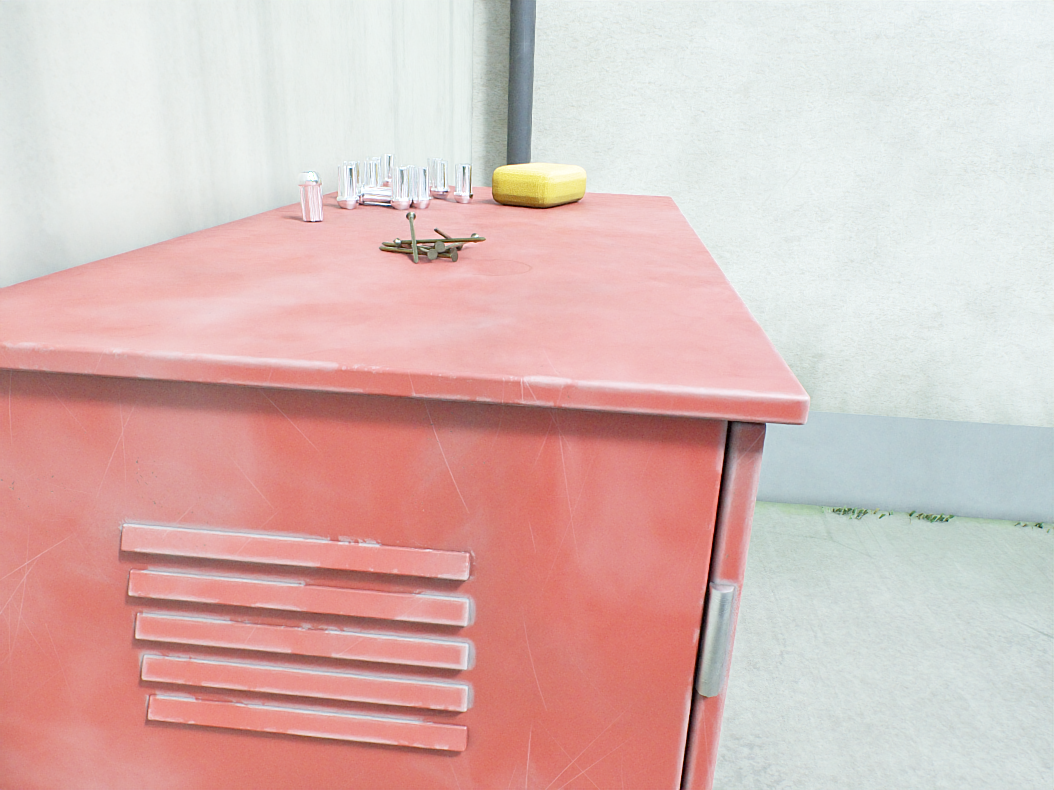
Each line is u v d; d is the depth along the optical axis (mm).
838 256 2265
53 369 407
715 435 399
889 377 2369
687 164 2218
